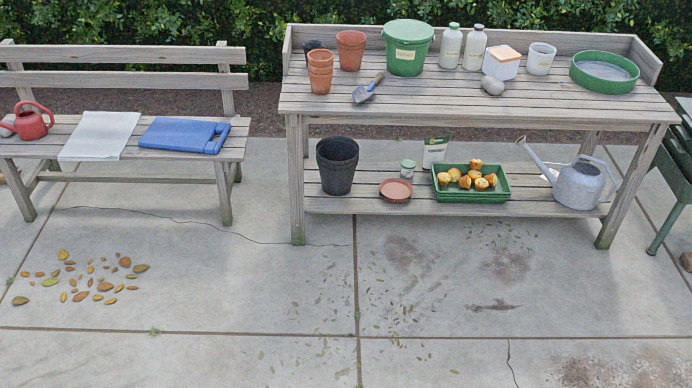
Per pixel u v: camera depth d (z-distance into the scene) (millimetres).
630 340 2390
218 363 2258
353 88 2372
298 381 2207
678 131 2623
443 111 2249
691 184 2587
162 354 2282
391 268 2684
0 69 3949
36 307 2442
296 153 2403
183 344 2323
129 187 3093
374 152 3408
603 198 2817
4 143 2631
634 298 2572
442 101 2310
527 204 2765
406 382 2216
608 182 3243
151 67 3939
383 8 3583
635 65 2475
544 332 2416
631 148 3520
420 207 2727
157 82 2697
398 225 2916
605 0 3570
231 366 2250
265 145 3433
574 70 2467
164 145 2597
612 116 2261
